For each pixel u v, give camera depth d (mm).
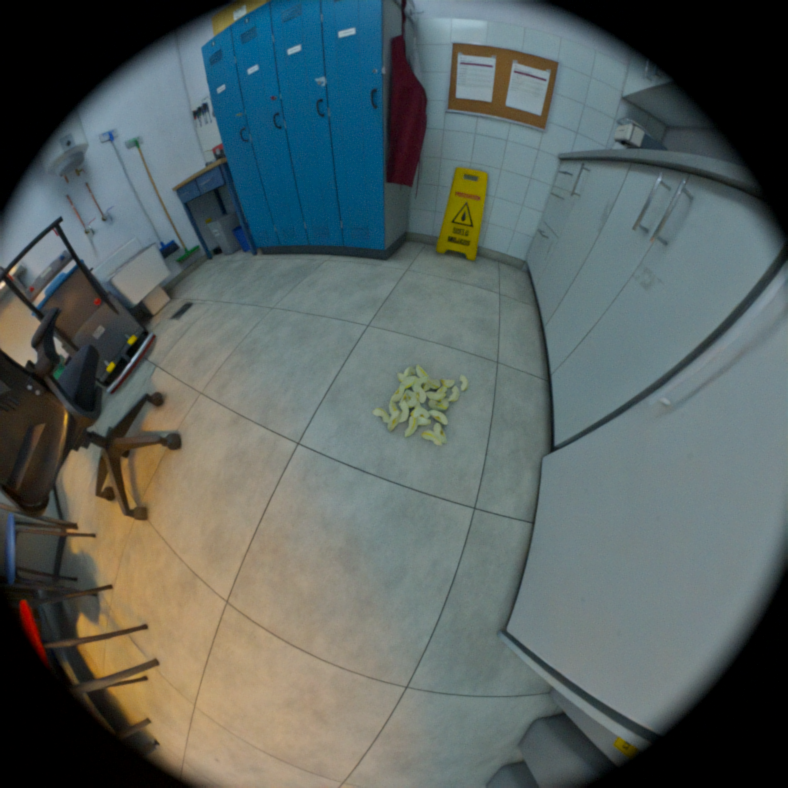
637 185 184
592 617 176
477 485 610
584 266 517
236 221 1431
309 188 910
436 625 411
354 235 1151
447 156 850
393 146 668
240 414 727
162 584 379
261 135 590
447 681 309
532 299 1120
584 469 388
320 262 1305
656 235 170
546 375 821
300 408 740
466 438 686
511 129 559
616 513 250
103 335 616
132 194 566
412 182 843
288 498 588
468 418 721
